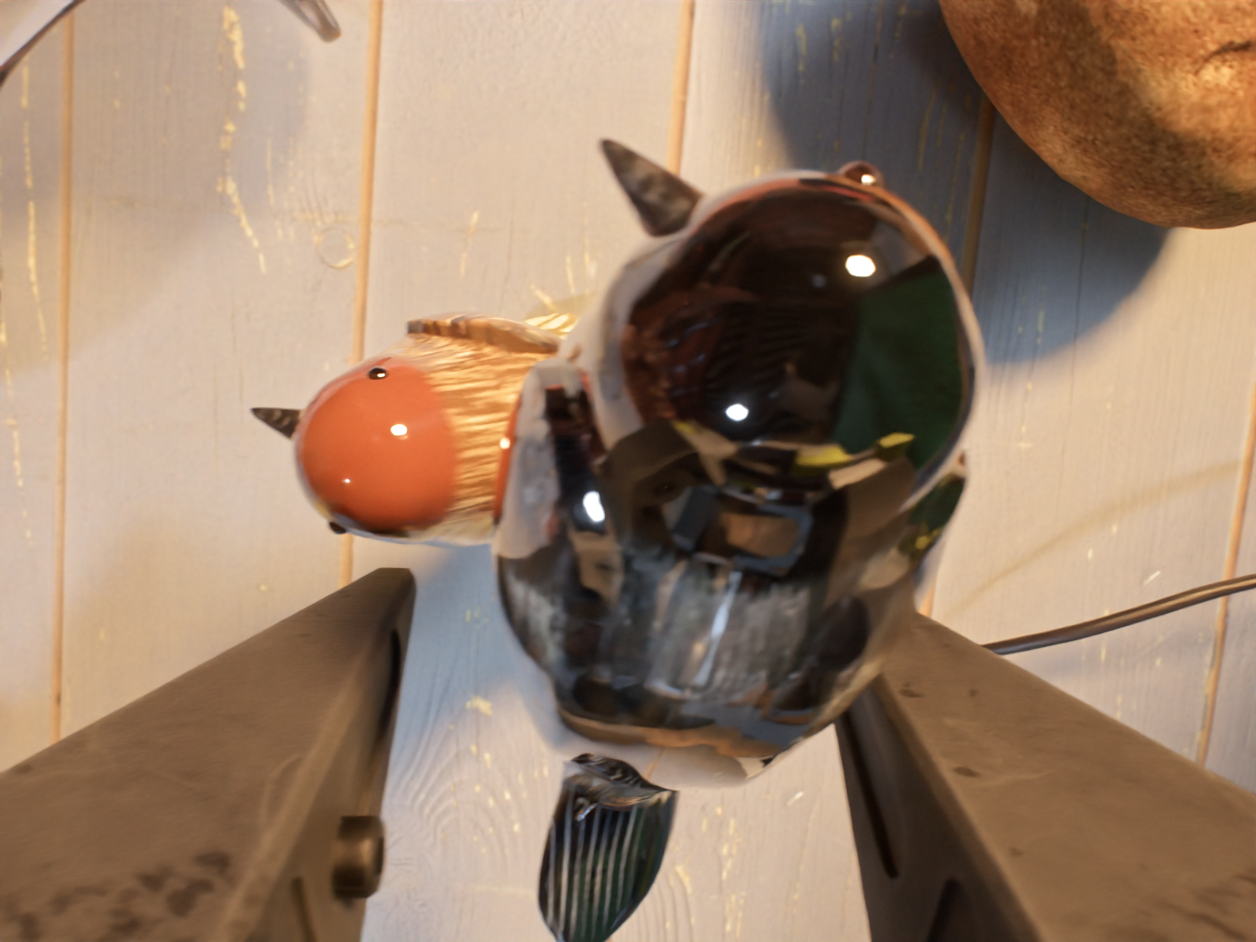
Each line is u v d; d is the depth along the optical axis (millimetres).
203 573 207
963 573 207
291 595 208
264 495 205
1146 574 207
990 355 202
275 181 197
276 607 208
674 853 215
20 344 201
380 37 194
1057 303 200
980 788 68
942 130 196
